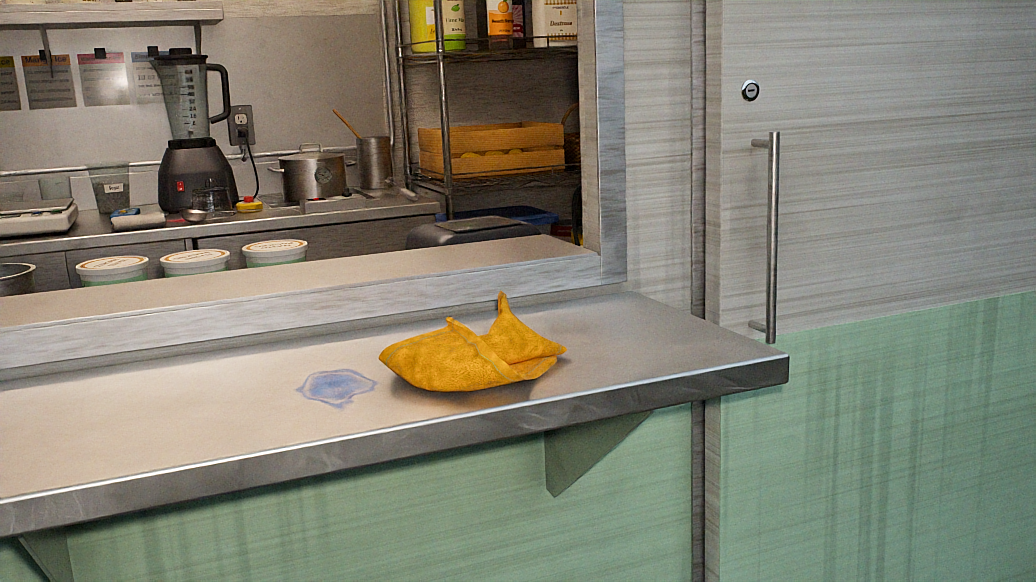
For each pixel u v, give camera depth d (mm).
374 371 860
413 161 3178
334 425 732
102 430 744
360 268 1072
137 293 996
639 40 1070
